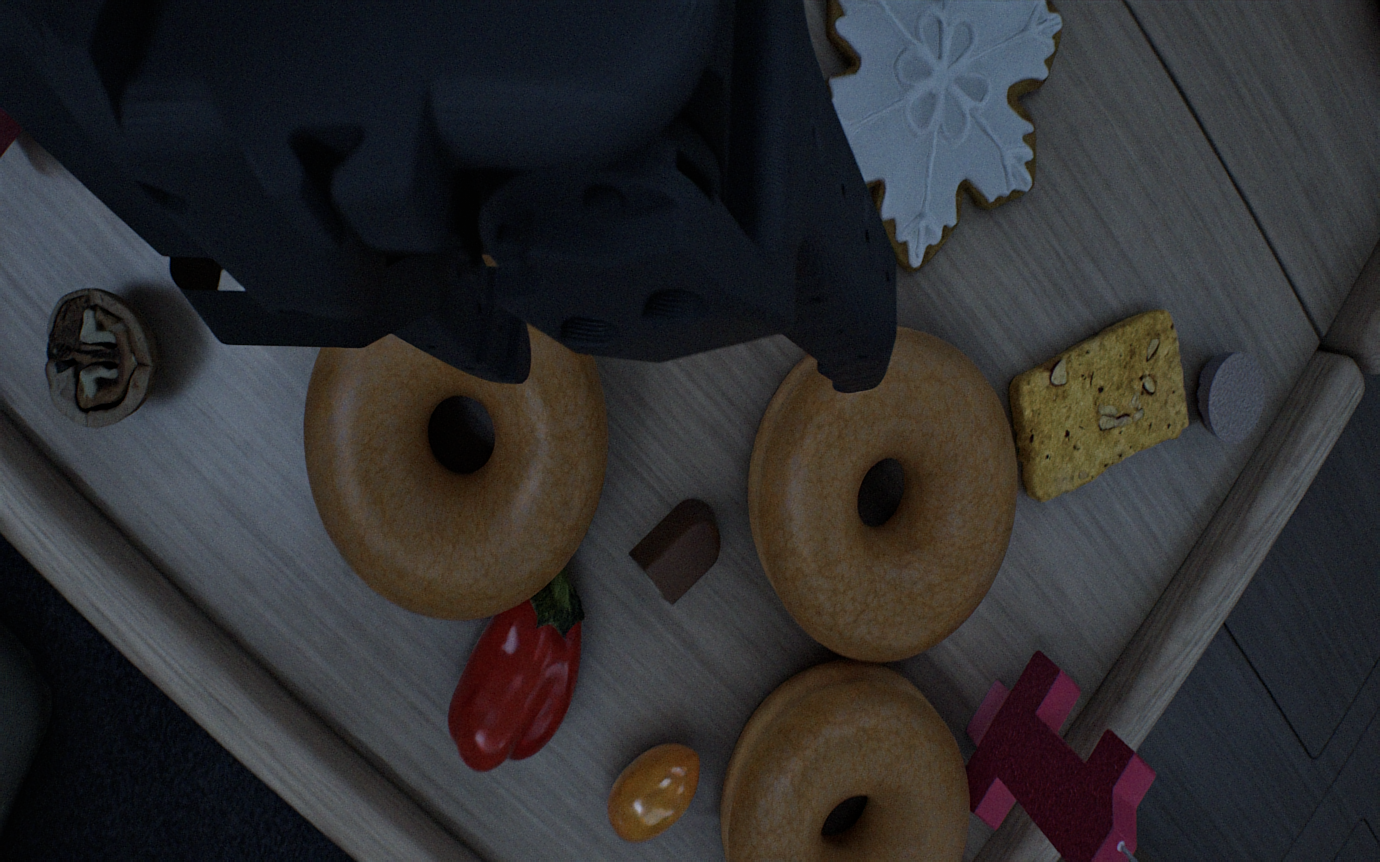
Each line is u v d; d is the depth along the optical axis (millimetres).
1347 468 1205
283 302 71
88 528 244
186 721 521
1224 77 291
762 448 263
